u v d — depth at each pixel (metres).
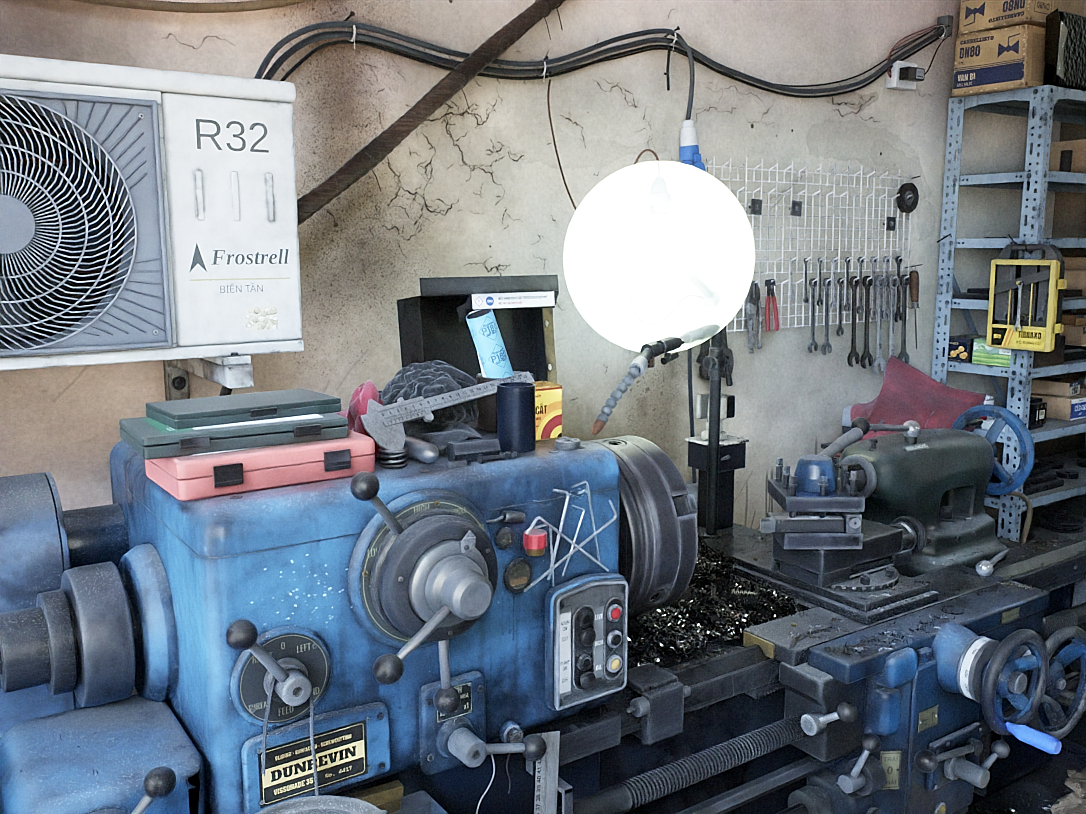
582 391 2.326
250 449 0.957
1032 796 1.802
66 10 1.619
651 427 2.464
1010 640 1.311
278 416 1.008
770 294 2.617
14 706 1.062
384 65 1.942
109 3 1.622
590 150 2.248
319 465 0.981
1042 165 2.707
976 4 2.811
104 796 0.871
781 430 2.738
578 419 2.330
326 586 0.948
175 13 1.714
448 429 1.151
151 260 1.388
